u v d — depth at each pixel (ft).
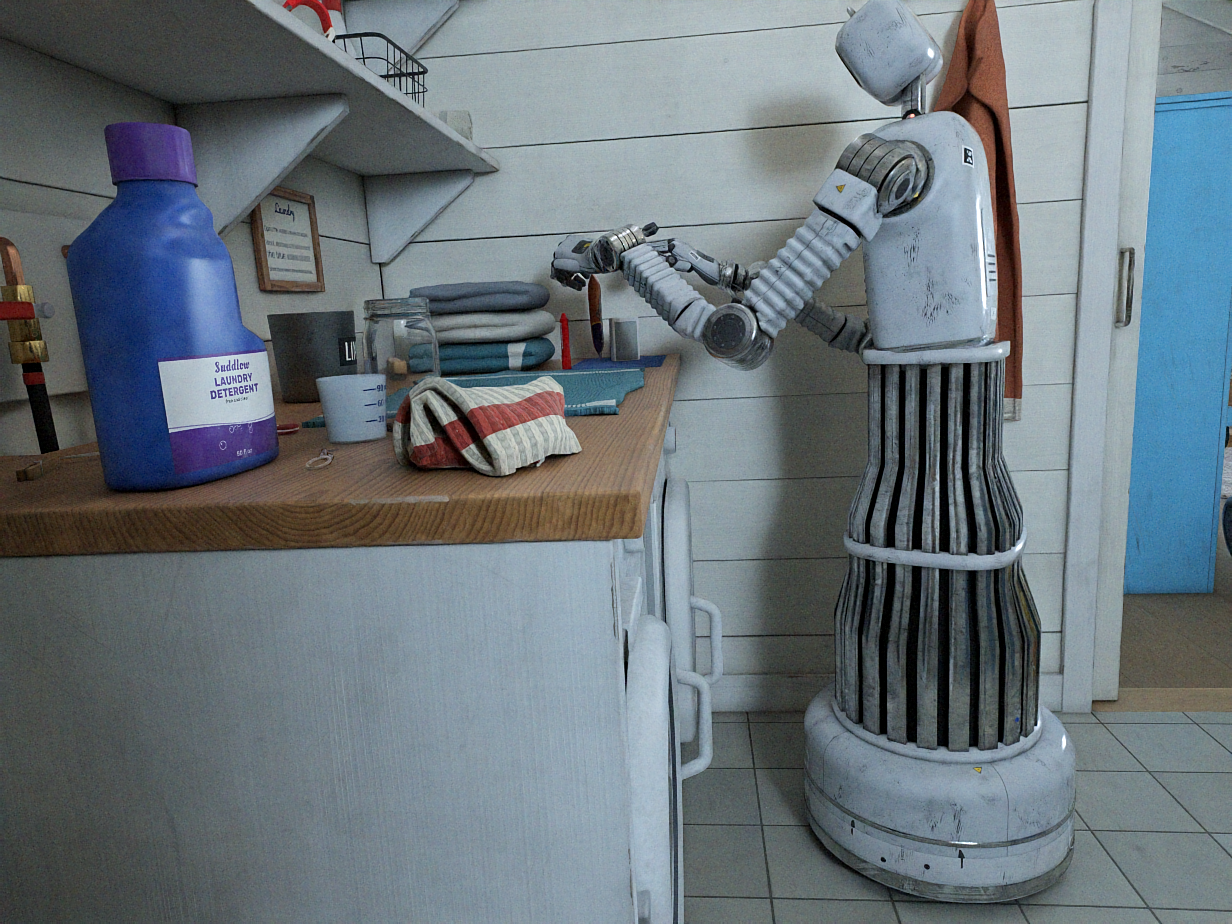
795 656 6.809
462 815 1.978
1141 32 5.845
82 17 2.849
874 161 4.004
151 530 1.897
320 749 1.979
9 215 2.949
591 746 1.915
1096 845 5.077
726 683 6.855
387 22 5.998
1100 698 6.752
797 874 4.942
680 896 3.509
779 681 6.810
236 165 4.012
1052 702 6.637
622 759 1.914
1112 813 5.371
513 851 1.983
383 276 6.526
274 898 2.067
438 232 6.427
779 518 6.605
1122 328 6.213
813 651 6.787
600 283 6.386
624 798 1.932
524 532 1.819
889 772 4.604
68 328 3.196
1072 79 5.841
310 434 2.928
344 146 5.123
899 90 4.537
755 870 4.994
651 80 6.083
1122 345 6.236
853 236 4.117
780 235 6.203
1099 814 5.366
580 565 1.835
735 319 4.277
